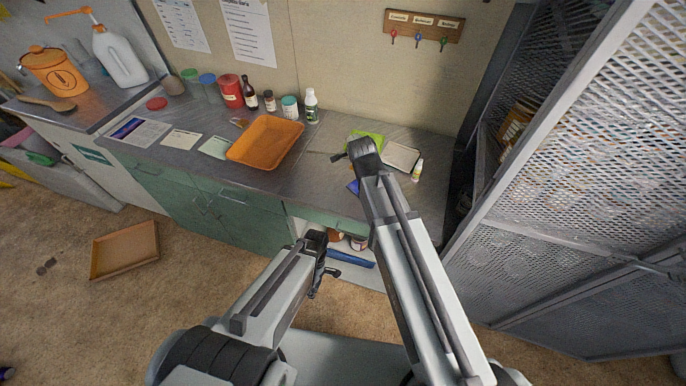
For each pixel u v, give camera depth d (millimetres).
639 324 993
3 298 1642
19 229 1922
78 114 1266
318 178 1063
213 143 1178
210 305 1617
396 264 436
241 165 1103
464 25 875
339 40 1046
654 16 386
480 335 1525
